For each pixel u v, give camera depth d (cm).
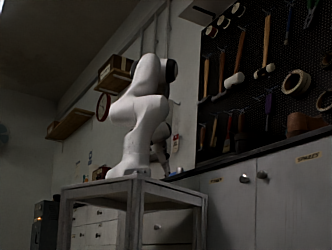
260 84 198.6
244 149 144.1
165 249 180.6
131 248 120.8
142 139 149.5
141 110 149.8
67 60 449.0
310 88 172.1
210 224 153.3
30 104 547.2
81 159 444.7
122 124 157.3
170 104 275.4
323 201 111.0
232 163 148.6
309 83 171.4
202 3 230.8
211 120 230.5
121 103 154.5
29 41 416.7
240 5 214.2
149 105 148.5
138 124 149.4
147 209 169.4
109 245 229.2
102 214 243.7
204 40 246.3
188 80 262.5
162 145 215.7
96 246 247.2
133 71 174.3
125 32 366.8
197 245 149.2
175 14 287.7
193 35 263.3
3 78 504.8
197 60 255.7
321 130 113.8
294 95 175.0
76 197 145.0
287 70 184.5
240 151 144.7
